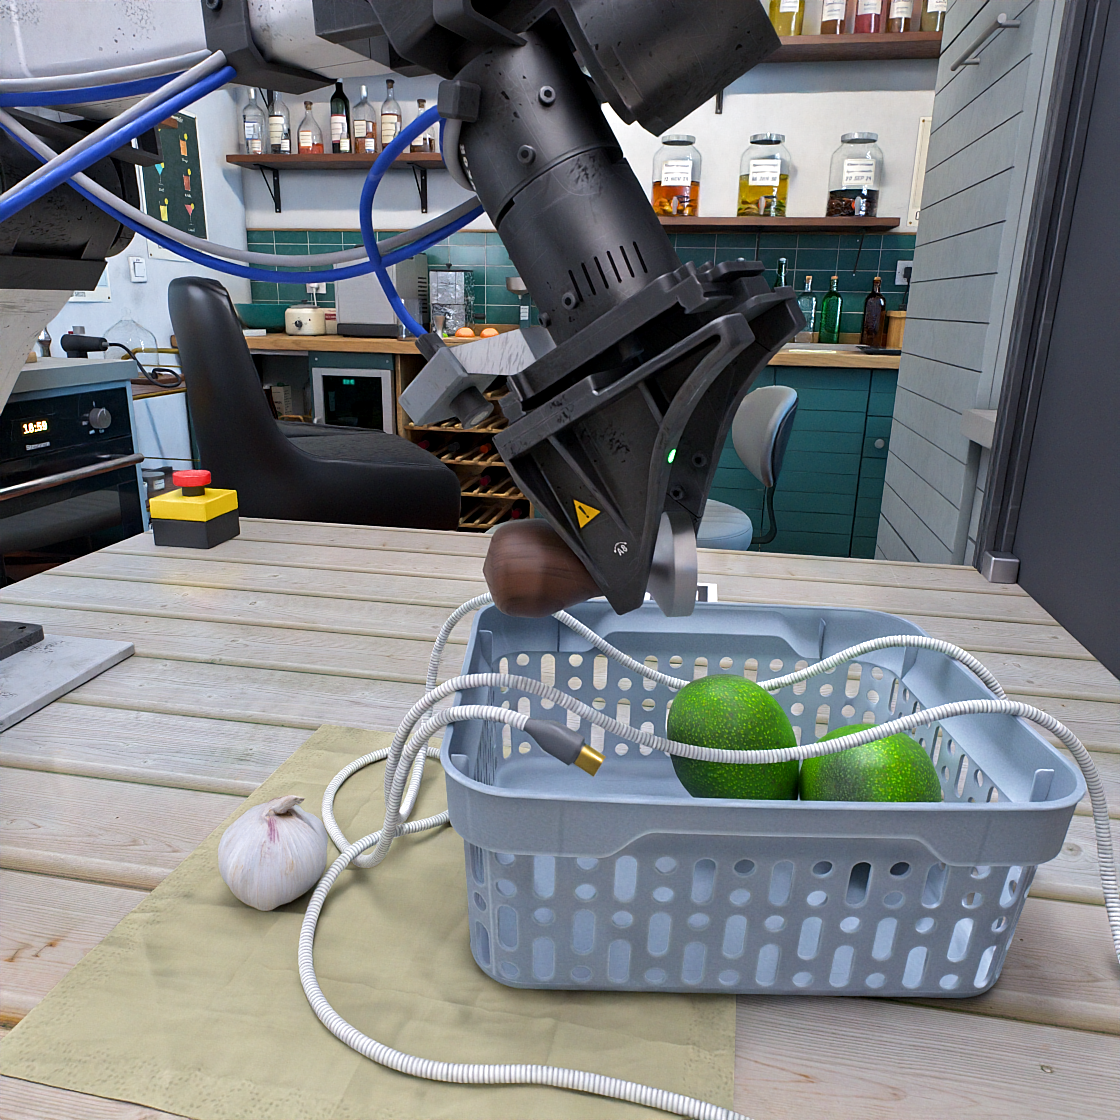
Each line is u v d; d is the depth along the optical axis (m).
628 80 0.292
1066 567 0.772
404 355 3.059
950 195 1.521
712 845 0.315
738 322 0.276
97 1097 0.302
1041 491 0.843
